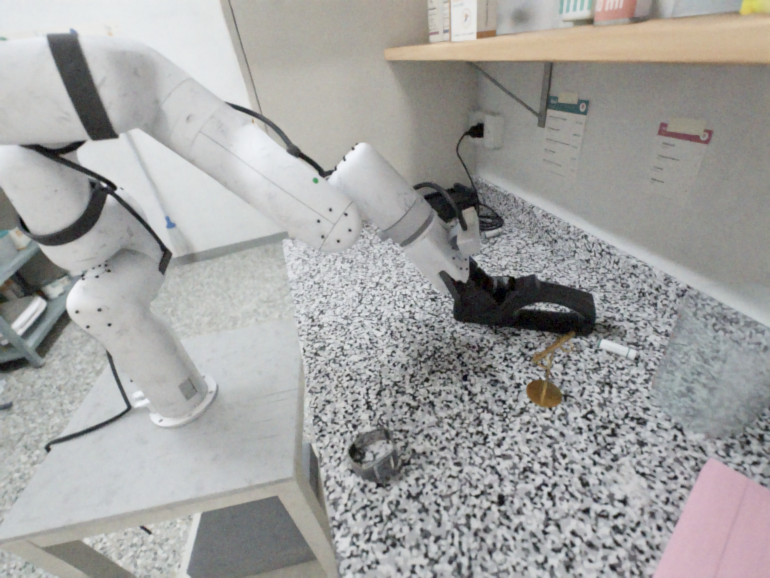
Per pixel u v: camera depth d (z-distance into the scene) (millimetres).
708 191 474
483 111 895
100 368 1940
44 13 1919
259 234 2935
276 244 2979
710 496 331
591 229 686
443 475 398
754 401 428
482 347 552
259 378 741
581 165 667
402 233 490
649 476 373
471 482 389
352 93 830
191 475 581
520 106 783
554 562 322
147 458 615
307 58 767
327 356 573
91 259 491
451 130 954
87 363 1986
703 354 494
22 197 425
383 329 612
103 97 315
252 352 809
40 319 2178
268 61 748
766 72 387
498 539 342
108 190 474
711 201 474
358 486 398
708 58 233
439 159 986
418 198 487
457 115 938
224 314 2232
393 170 473
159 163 2452
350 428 460
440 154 980
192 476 579
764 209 421
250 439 624
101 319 519
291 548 855
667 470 375
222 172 405
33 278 2569
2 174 410
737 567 287
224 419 665
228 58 2275
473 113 913
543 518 352
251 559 850
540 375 496
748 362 467
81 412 717
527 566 322
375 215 481
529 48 382
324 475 414
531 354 530
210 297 2412
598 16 403
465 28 584
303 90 796
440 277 520
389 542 350
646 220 571
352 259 825
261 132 410
